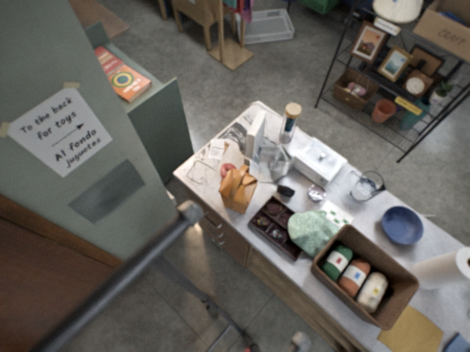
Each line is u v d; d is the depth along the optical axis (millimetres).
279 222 1304
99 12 2158
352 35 3244
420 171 2505
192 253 2159
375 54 2174
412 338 1119
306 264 1233
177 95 1698
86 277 1571
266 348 1902
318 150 1389
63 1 656
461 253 983
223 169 1397
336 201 1362
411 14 1780
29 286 1239
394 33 1831
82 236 1297
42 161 886
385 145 2614
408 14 1775
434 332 1129
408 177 2477
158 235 373
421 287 1193
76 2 2202
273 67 3004
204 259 2142
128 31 3195
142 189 1428
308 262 1237
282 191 1301
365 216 1333
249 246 1500
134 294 2028
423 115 2279
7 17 599
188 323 1956
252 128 1278
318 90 2881
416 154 2579
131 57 3023
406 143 2628
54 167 933
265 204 1320
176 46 3108
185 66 2984
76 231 1240
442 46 1706
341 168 1368
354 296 1176
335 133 2659
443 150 2603
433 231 1308
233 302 2019
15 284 1161
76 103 846
